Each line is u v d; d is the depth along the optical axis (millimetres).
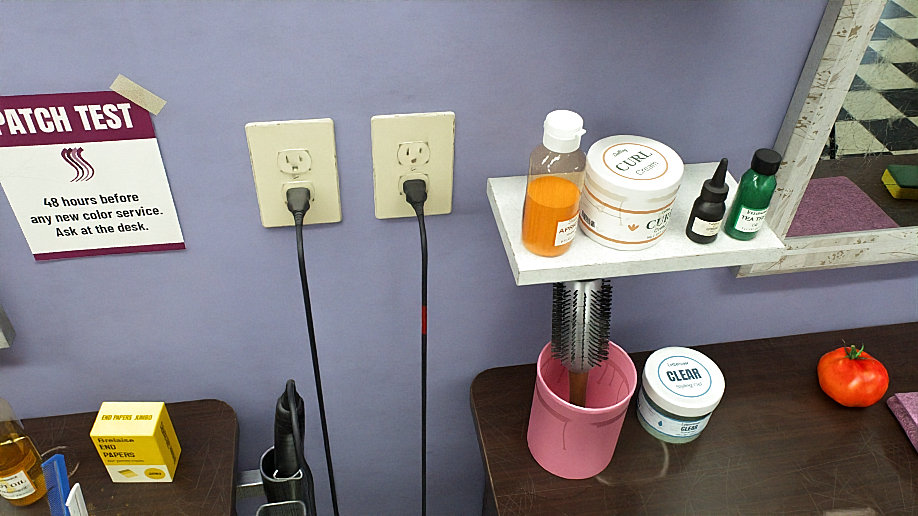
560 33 704
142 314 850
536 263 700
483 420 950
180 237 783
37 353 863
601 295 809
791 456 926
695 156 832
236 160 737
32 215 736
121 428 811
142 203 748
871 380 946
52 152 694
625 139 728
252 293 857
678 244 728
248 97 694
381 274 871
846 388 953
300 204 743
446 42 691
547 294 941
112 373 905
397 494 1195
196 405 952
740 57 755
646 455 920
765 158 681
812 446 939
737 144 830
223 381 948
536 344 1003
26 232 748
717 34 733
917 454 935
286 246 819
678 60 745
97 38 635
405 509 1230
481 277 902
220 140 719
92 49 640
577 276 709
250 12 642
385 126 733
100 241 770
